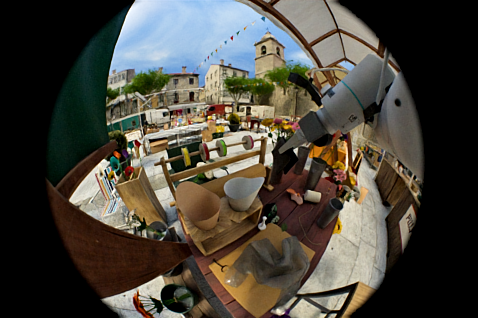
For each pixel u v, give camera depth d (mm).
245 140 589
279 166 340
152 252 135
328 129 169
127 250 69
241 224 477
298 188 717
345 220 907
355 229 693
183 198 310
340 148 1636
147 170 2306
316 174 576
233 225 472
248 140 568
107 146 173
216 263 305
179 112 9317
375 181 1405
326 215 365
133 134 5972
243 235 434
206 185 491
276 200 631
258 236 424
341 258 474
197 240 264
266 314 94
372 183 1384
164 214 1149
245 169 623
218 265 300
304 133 213
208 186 489
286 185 759
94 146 123
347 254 468
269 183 792
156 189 1693
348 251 493
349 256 428
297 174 882
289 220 485
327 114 157
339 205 344
